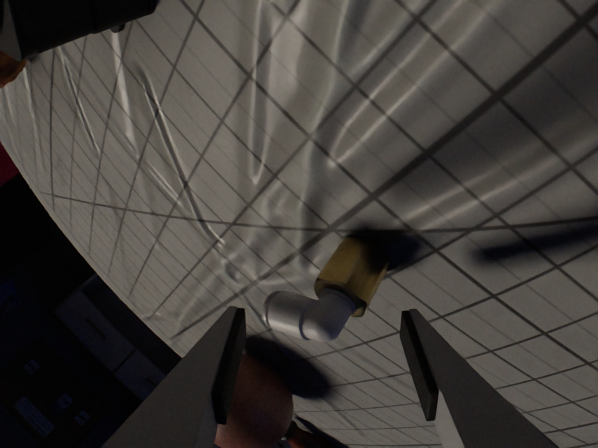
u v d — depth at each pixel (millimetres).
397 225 113
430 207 107
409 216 110
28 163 243
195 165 138
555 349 113
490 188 99
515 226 100
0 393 820
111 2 100
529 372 121
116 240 207
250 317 172
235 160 128
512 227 101
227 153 128
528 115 89
